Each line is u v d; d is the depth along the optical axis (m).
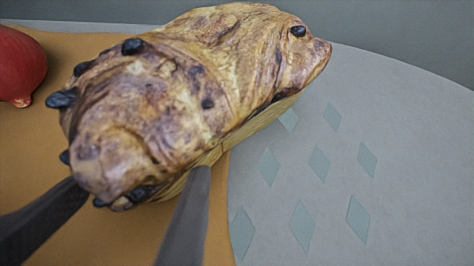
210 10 0.186
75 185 0.125
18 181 0.208
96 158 0.113
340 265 0.205
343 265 0.206
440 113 0.326
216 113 0.140
